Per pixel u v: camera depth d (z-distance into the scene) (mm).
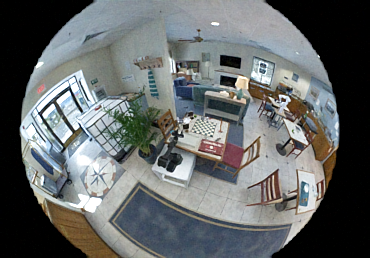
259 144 1011
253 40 1551
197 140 1296
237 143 2064
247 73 3632
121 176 1666
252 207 991
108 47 1650
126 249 513
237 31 1267
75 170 1630
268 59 2426
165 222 1042
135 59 1612
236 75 3794
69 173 1368
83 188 1303
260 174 1408
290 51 741
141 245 656
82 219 619
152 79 1950
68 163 1768
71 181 1303
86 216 801
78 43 509
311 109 1479
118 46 1591
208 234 822
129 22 748
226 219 967
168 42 3625
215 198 1284
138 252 518
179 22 1170
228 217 986
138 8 404
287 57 1363
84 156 2028
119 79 2533
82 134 2843
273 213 716
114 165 1858
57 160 1461
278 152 1629
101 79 2048
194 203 1269
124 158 1893
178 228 957
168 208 1230
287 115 1992
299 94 2028
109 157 2023
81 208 865
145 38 1284
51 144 1402
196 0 336
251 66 3250
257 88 3490
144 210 1190
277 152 1653
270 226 535
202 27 1470
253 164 1607
